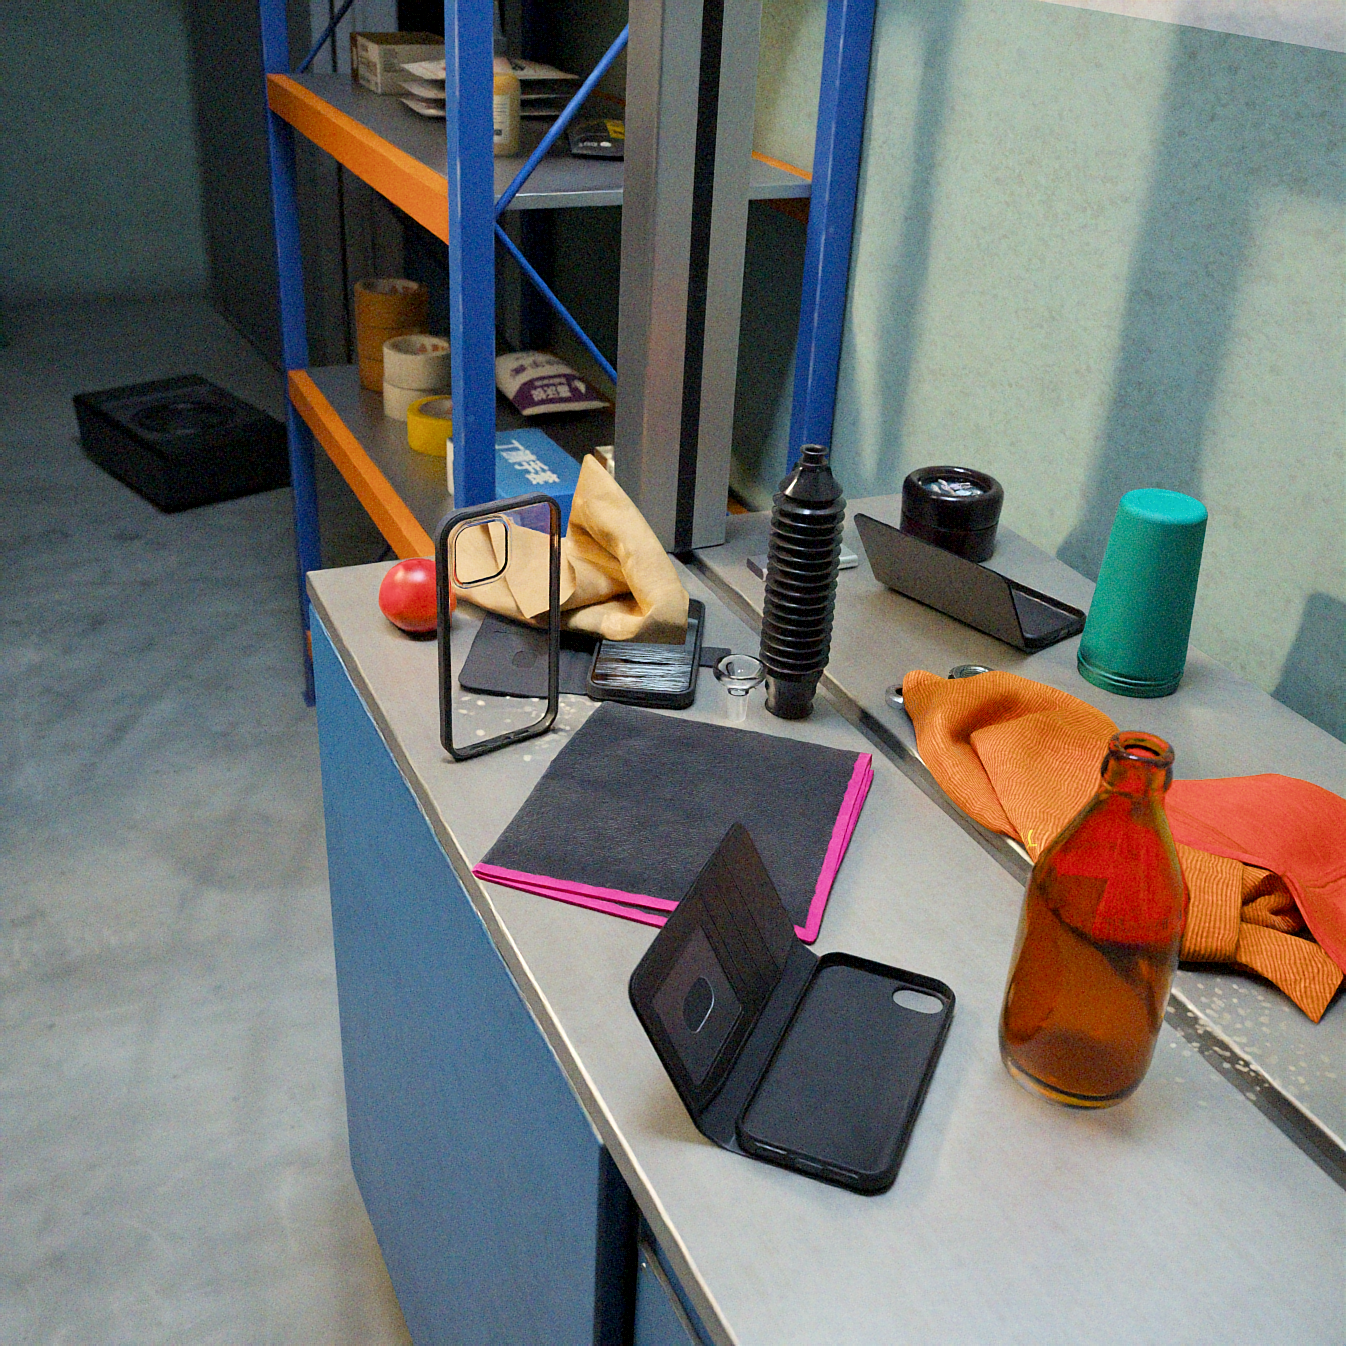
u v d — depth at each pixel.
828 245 1.544
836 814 0.902
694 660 1.058
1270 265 1.065
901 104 1.442
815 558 0.957
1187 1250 0.638
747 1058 0.720
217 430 3.247
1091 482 1.279
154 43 4.401
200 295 4.737
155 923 2.015
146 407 3.394
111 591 2.880
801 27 1.583
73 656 2.648
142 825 2.211
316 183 3.490
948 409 1.452
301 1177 1.646
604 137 1.633
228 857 2.153
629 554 1.072
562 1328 0.827
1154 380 1.190
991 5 1.296
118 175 4.523
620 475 1.245
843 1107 0.699
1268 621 1.121
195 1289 1.511
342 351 3.669
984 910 0.842
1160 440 1.194
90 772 2.327
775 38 1.635
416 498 1.848
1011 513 1.388
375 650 1.075
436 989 0.984
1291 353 1.060
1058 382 1.297
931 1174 0.669
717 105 1.088
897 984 0.778
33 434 3.596
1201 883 0.823
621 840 0.866
